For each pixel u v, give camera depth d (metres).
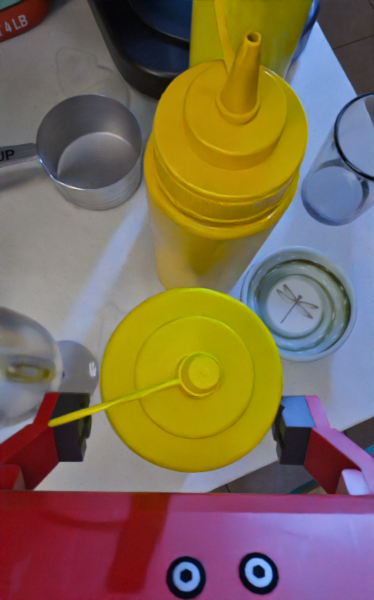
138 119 0.402
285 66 0.262
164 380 0.121
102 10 0.376
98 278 0.371
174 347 0.123
